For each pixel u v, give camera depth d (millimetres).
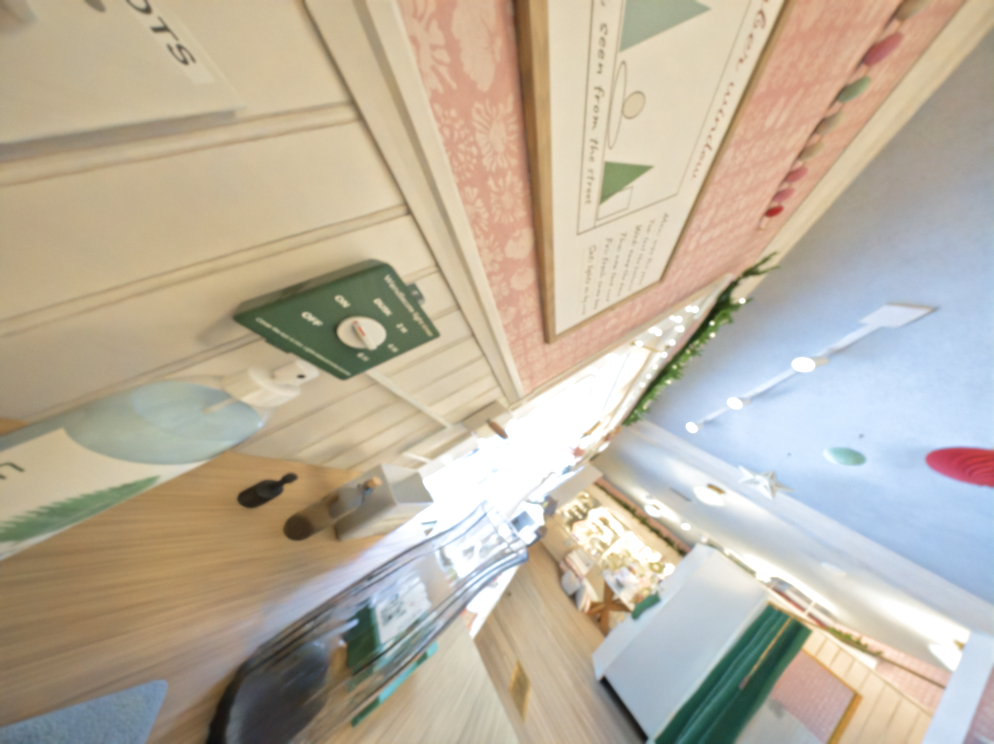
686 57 236
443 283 273
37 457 87
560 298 404
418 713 201
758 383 1350
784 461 1614
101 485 97
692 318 984
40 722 87
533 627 2052
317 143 154
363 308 192
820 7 290
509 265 308
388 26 130
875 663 2256
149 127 122
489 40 165
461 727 219
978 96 519
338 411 322
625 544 5362
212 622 152
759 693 1782
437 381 391
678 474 2932
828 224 784
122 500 113
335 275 181
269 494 230
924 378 876
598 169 271
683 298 788
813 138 507
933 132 576
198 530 182
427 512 949
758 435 1614
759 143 416
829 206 757
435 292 275
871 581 1841
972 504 1042
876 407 1040
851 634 2507
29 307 139
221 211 152
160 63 108
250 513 221
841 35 341
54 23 93
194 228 151
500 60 174
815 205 757
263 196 157
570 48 184
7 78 95
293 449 326
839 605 2425
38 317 143
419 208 204
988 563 1164
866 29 361
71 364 163
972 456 695
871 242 749
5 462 85
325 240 190
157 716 115
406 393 346
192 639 140
